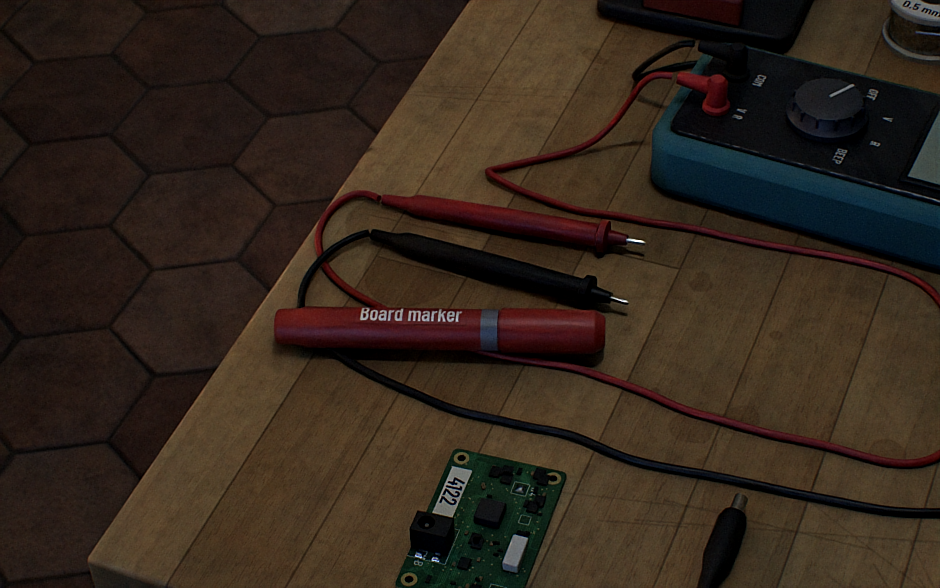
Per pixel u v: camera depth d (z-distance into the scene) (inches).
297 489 28.68
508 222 32.42
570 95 35.47
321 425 29.61
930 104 32.78
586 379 30.13
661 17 36.53
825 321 30.88
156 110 86.65
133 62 89.41
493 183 33.70
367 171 34.07
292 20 91.39
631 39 36.68
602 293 31.01
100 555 27.88
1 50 90.53
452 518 27.51
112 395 73.61
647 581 27.18
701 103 33.01
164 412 72.86
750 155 32.06
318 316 30.36
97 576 28.03
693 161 32.39
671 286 31.61
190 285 78.02
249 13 91.95
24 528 68.91
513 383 30.12
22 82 88.59
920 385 29.77
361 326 30.24
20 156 84.75
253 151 84.23
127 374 74.41
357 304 31.57
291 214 81.02
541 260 32.19
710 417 29.31
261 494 28.63
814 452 28.84
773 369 30.14
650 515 28.07
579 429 29.36
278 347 30.90
